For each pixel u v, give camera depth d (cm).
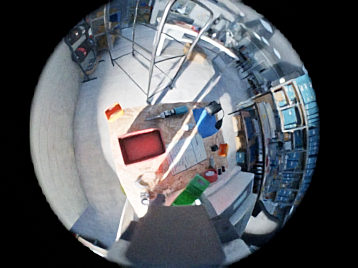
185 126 38.7
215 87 180.6
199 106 45.9
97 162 78.9
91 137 80.8
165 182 33.0
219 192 24.2
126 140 30.2
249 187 21.7
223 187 26.2
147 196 26.1
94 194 64.5
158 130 34.2
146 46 135.0
